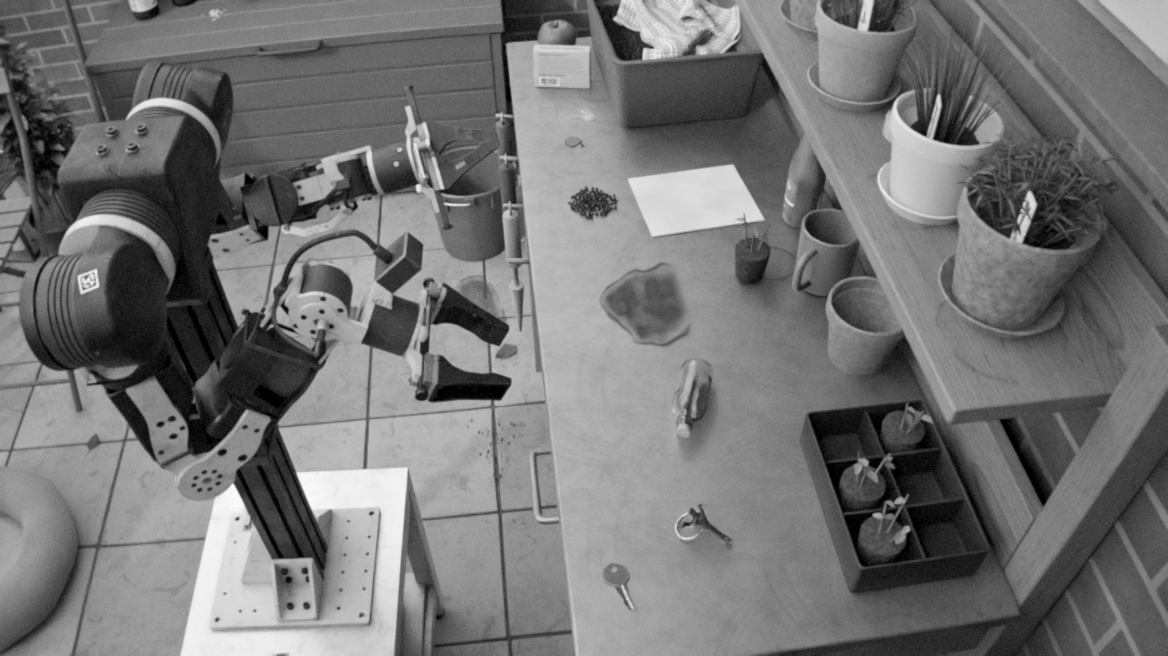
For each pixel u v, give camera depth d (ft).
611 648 2.872
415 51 7.961
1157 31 2.434
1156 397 2.181
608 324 3.862
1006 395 2.372
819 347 3.759
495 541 6.390
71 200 2.622
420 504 6.606
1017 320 2.474
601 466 3.361
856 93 3.267
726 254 4.162
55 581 5.868
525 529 6.456
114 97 7.874
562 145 4.767
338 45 7.795
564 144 4.773
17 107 6.419
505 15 9.560
